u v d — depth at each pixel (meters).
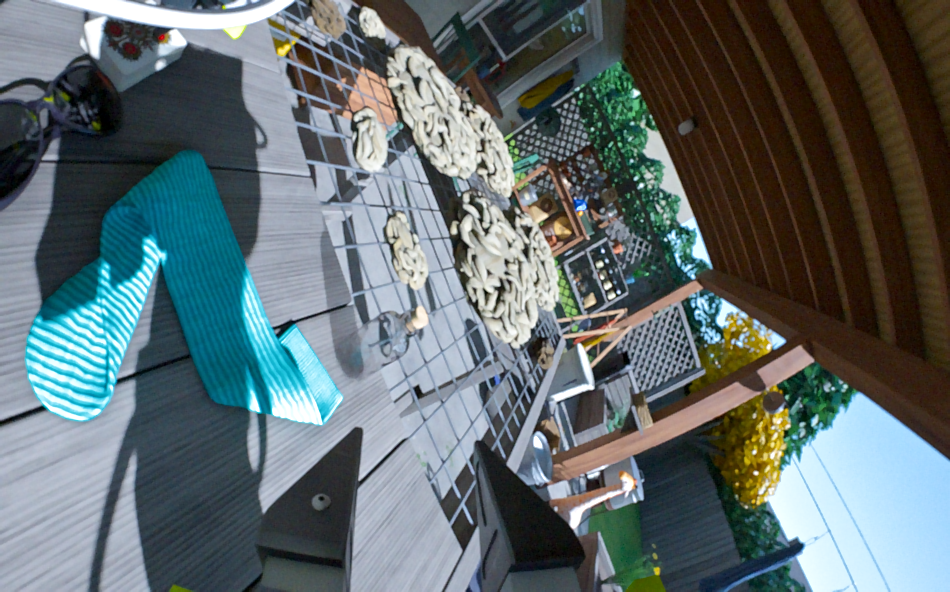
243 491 0.201
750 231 2.908
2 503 0.070
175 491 0.159
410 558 0.308
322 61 1.562
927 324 0.954
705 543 4.695
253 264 0.275
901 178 0.931
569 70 4.024
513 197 5.379
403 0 1.938
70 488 0.105
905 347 1.047
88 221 0.150
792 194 1.810
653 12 2.924
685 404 2.084
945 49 0.509
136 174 0.190
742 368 1.978
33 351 0.103
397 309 1.890
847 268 1.429
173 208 0.201
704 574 4.205
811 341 1.676
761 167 2.174
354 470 0.113
